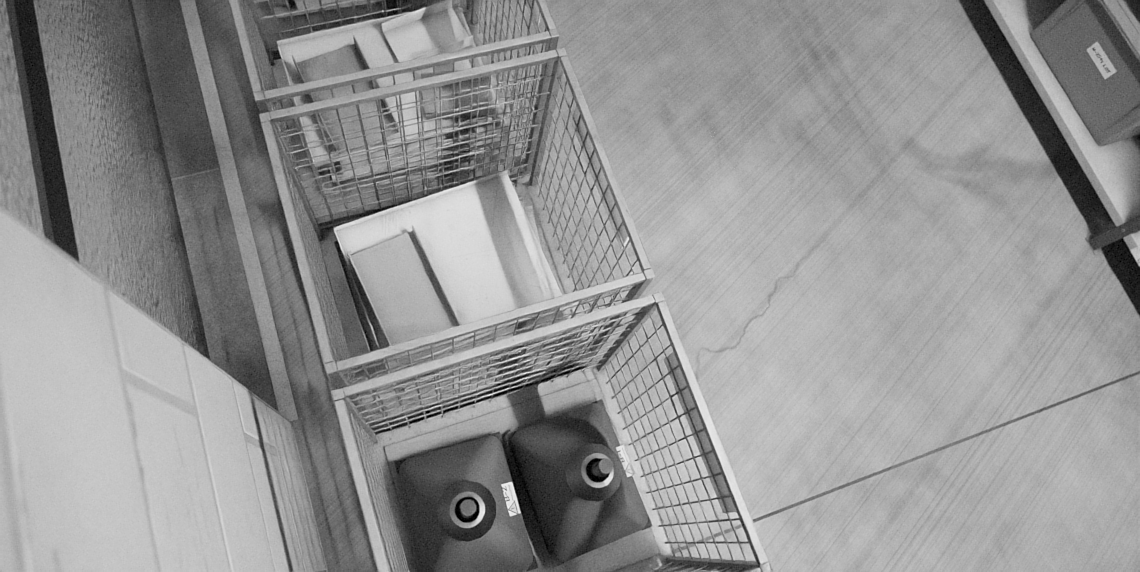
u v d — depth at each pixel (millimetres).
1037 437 1811
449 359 1103
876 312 1861
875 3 2173
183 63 1829
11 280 560
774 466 1705
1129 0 1827
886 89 2080
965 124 2078
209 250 1692
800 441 1731
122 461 665
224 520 918
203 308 1650
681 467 1677
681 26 2058
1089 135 1969
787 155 1971
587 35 2008
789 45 2085
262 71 1404
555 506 1415
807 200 1936
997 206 2006
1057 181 2057
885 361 1822
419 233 1548
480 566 1368
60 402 581
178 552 736
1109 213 1926
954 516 1723
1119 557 1743
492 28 1976
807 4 2139
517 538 1399
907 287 1894
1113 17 1808
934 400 1807
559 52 1295
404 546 1481
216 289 1667
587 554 1515
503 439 1565
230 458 1029
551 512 1431
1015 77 2153
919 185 1995
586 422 1470
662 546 1545
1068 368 1881
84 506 570
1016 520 1739
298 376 1631
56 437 558
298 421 1601
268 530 1129
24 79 1042
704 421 1124
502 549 1361
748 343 1791
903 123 2052
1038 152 2080
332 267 1640
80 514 560
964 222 1977
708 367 1759
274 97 1202
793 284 1855
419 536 1410
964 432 1791
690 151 1937
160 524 712
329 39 1664
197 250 1689
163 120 1776
